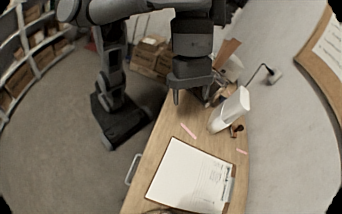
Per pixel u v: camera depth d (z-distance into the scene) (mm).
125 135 992
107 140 866
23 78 654
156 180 275
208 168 341
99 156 914
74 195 584
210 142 410
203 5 133
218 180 322
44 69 1035
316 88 170
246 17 913
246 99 330
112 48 506
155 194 250
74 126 962
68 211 443
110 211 639
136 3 142
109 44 1699
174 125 404
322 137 110
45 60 997
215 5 141
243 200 290
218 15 152
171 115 425
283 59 379
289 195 140
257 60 624
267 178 277
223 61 491
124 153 1024
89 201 619
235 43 395
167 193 260
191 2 119
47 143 714
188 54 190
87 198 629
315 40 132
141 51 1451
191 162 338
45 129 772
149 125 1296
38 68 912
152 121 1338
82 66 1440
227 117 349
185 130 407
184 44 181
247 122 560
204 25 154
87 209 558
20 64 552
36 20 445
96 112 990
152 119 1233
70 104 1067
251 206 257
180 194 267
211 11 155
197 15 150
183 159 337
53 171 604
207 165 346
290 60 327
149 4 128
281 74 376
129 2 139
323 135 108
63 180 614
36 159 546
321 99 142
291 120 279
